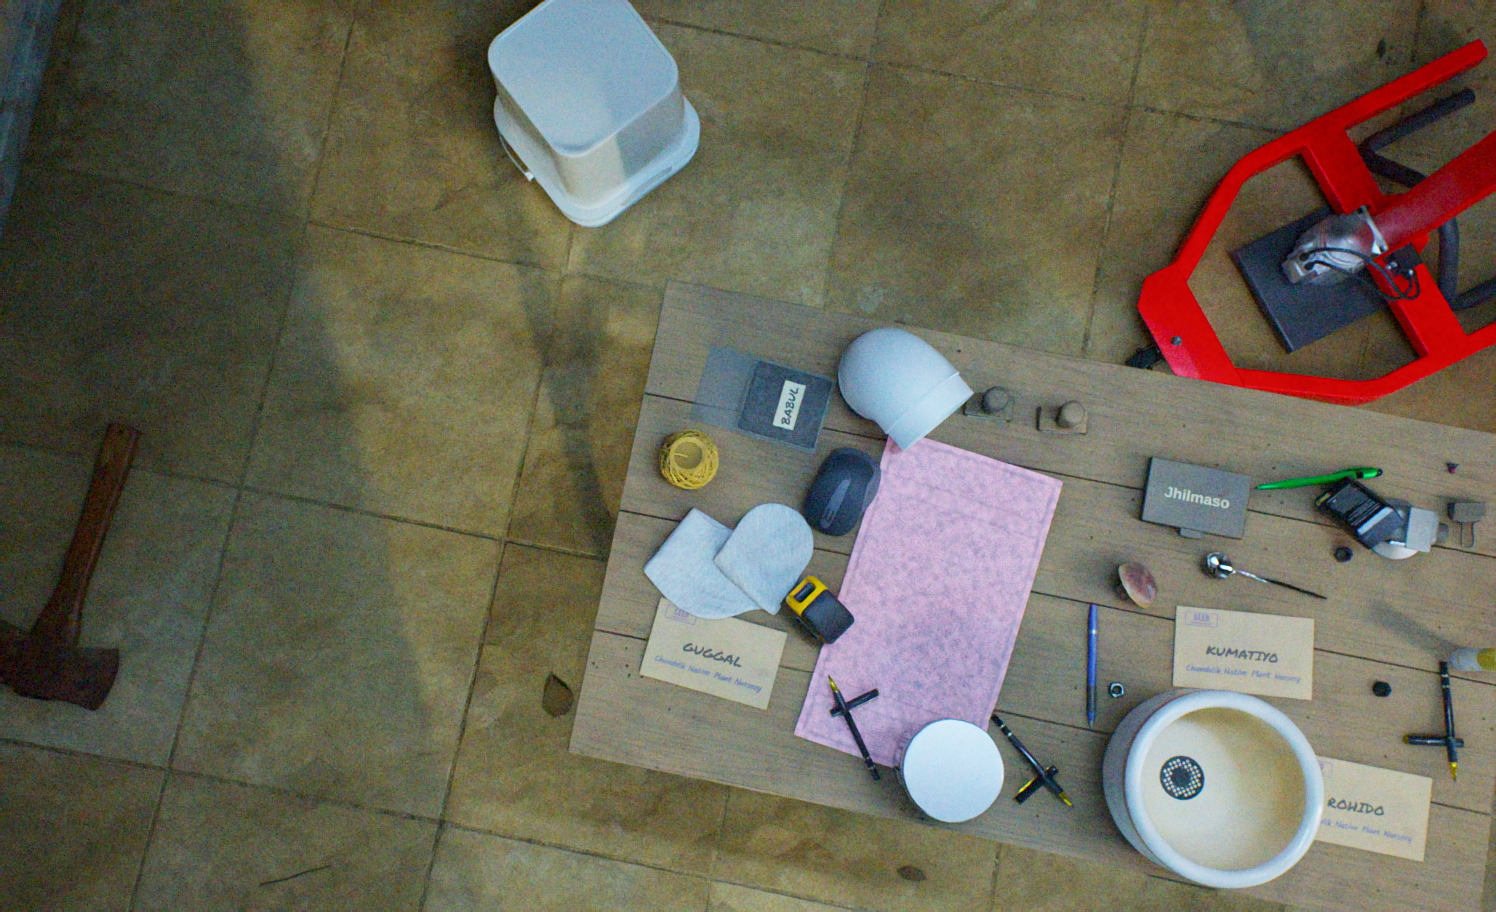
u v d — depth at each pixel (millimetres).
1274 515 1720
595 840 2413
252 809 2422
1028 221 2544
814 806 2419
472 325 2525
